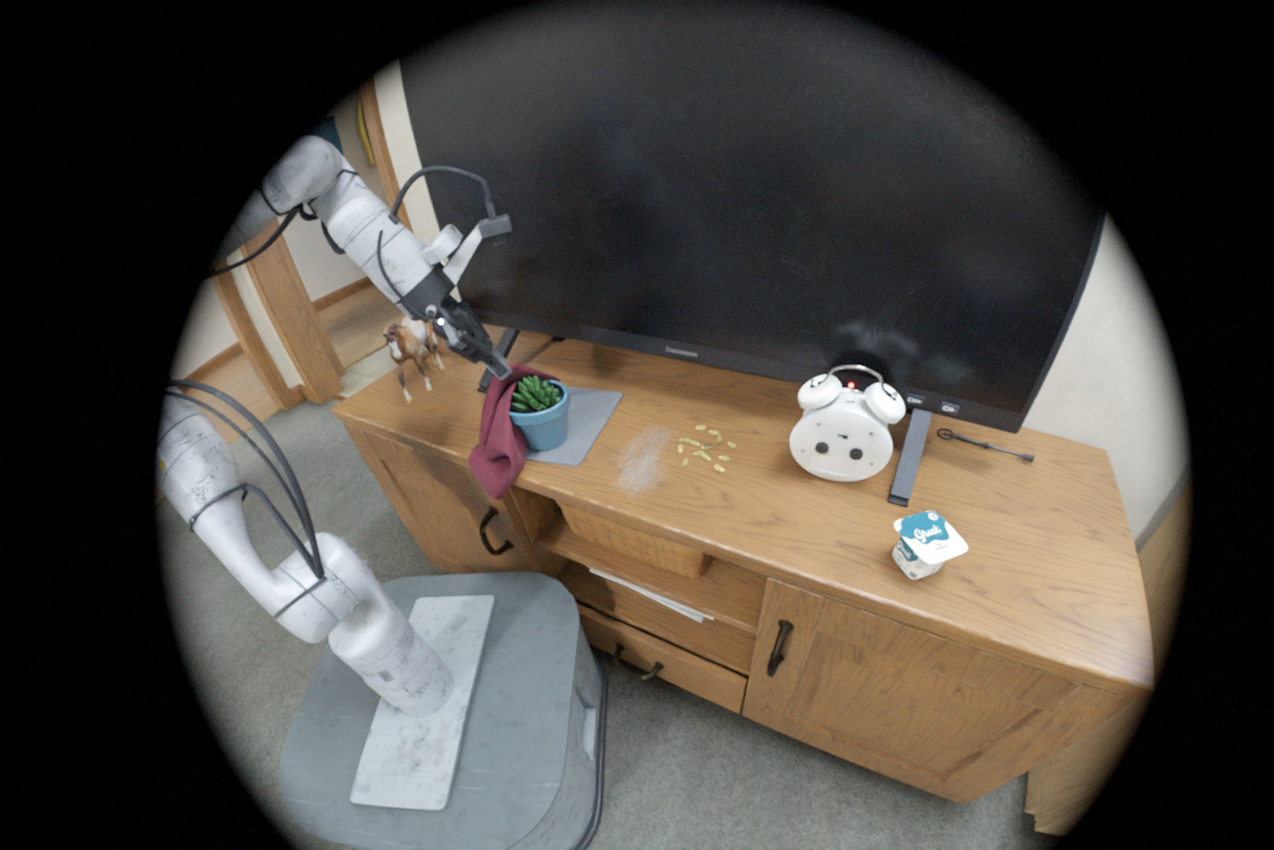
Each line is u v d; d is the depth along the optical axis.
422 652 0.595
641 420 0.730
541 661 0.712
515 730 0.633
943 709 0.549
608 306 0.704
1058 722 0.463
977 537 0.524
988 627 0.438
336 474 1.564
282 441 1.751
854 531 0.541
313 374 1.879
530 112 0.546
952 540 0.459
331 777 0.576
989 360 0.503
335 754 0.601
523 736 0.627
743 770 0.843
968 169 0.393
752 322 0.615
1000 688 0.473
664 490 0.607
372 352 2.318
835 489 0.595
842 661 0.580
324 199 0.429
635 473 0.635
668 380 0.819
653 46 0.437
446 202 0.704
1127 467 0.645
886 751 0.704
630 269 0.645
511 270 0.742
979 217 0.417
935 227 0.443
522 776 0.587
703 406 0.752
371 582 0.486
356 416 0.789
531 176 0.611
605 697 0.937
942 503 0.568
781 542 0.533
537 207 0.641
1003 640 0.427
